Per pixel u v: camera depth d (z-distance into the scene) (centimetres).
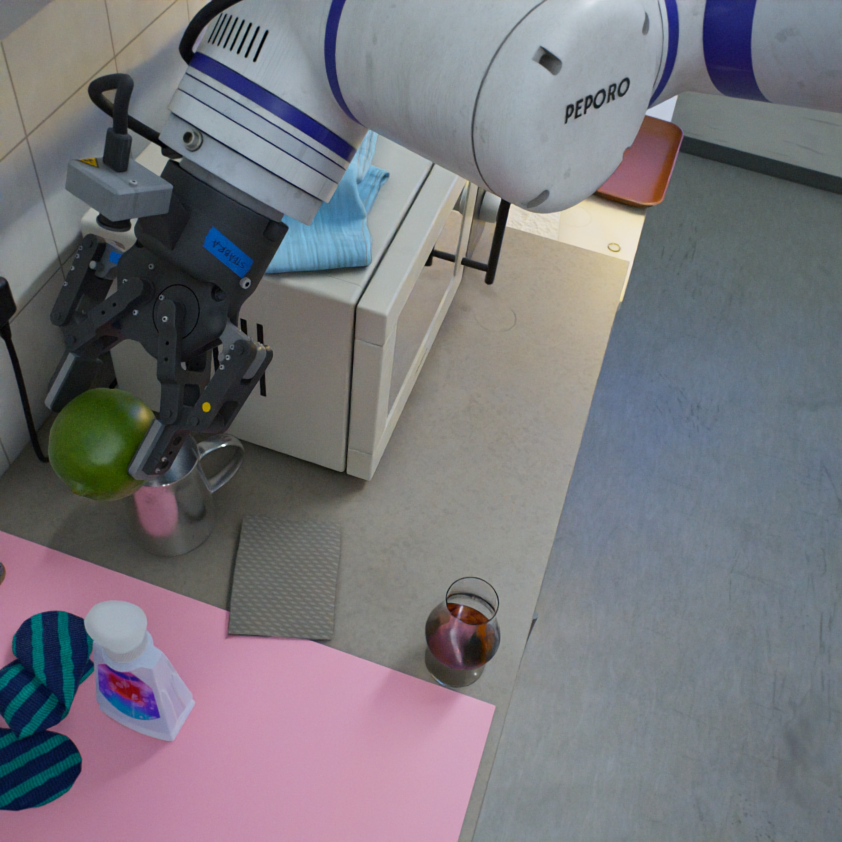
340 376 84.7
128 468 52.2
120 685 73.0
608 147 42.0
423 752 79.7
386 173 87.4
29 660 79.7
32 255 86.8
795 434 229.4
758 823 168.0
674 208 283.7
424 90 40.0
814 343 251.3
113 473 52.4
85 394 54.0
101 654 70.9
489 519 96.1
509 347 112.3
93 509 92.1
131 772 76.3
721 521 210.2
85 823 73.4
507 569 92.5
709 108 290.2
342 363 83.3
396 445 101.0
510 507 97.3
